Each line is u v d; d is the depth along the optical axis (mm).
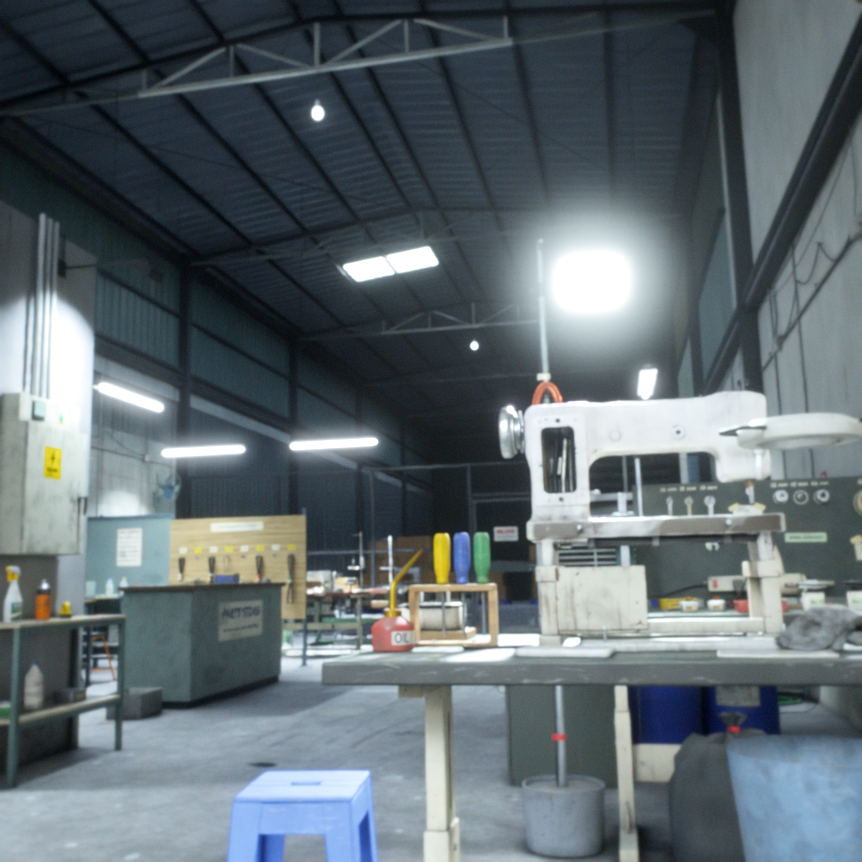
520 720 4016
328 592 10949
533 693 4022
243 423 16928
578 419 1785
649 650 1535
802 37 5629
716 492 3378
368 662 1491
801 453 6367
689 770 2834
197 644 6764
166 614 6732
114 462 12578
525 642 1820
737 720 2894
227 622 7292
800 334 6150
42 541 4705
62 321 5267
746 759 1438
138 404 13298
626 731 3093
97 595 9800
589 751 3937
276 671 8250
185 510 14236
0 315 4733
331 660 1518
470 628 1999
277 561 9992
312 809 1919
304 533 9976
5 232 4809
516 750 4000
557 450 1857
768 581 1633
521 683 1434
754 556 1796
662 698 4346
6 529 4587
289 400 19469
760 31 7033
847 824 1349
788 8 5984
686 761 2859
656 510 3413
